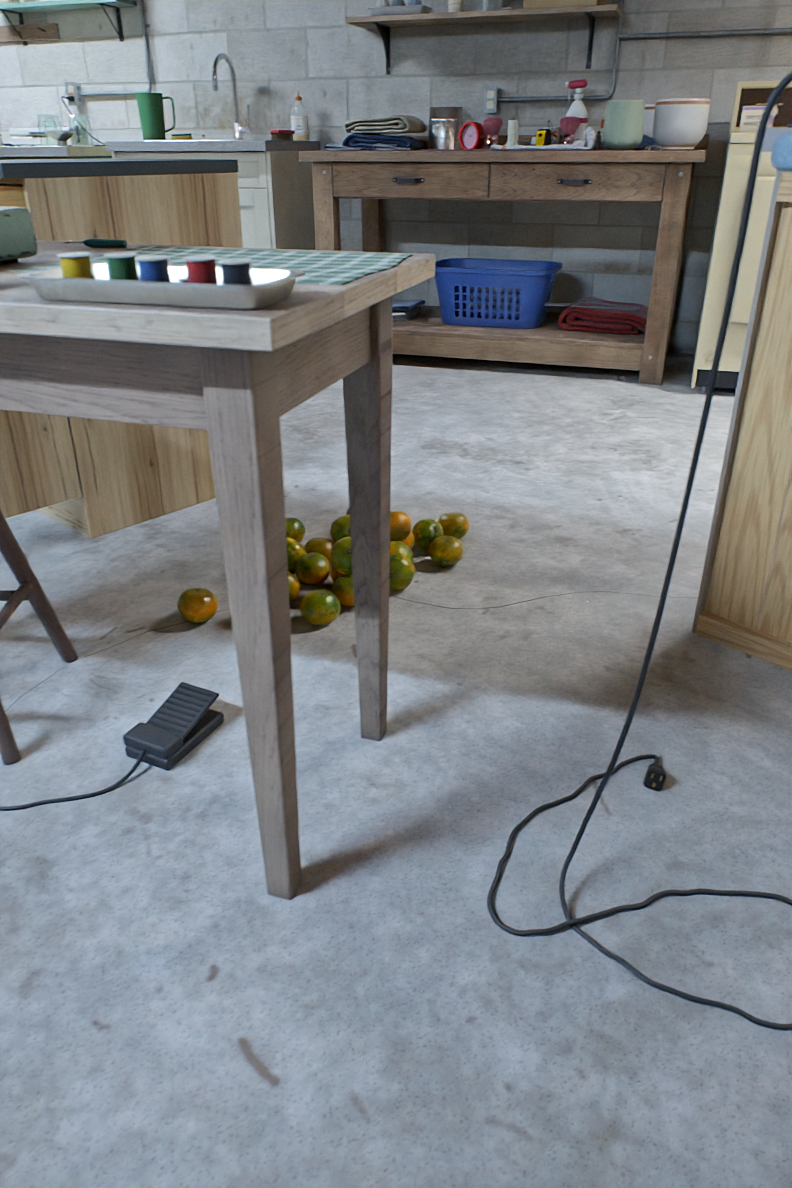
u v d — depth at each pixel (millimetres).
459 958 1039
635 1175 819
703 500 2377
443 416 3123
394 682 1574
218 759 1377
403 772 1348
